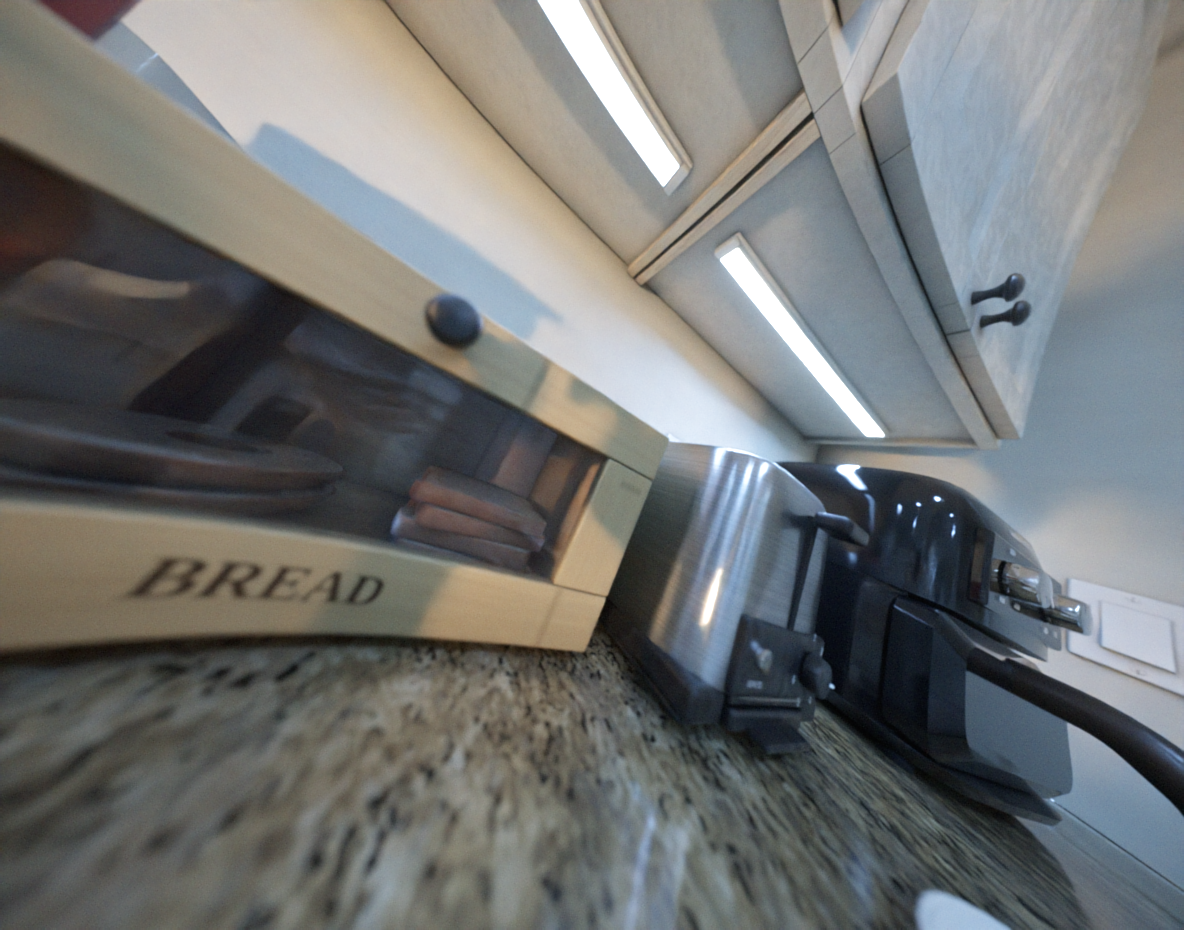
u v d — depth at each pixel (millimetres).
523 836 99
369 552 131
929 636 285
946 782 276
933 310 395
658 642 196
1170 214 659
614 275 509
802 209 342
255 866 80
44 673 104
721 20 260
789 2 236
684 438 606
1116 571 510
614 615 232
